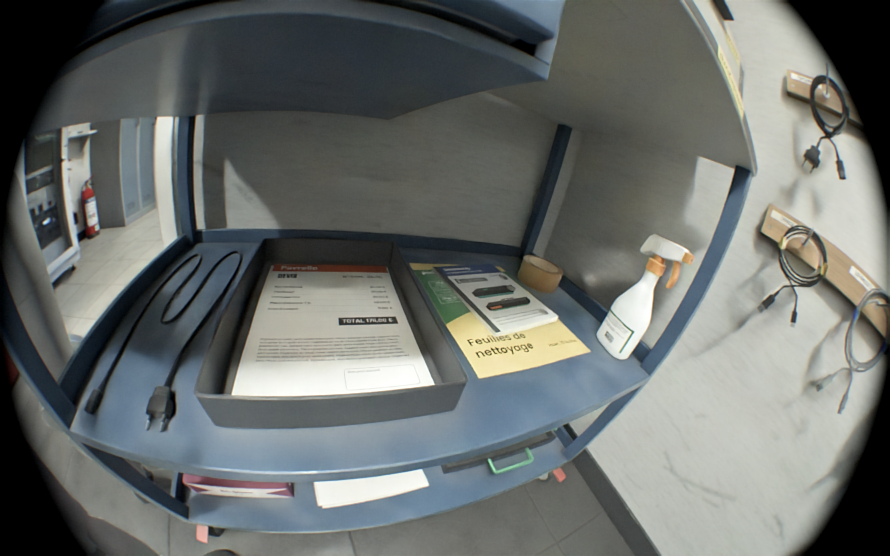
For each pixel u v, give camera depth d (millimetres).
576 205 700
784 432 152
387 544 382
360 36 69
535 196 709
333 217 558
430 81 130
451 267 542
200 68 71
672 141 306
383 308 382
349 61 101
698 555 196
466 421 254
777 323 216
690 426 359
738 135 147
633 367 392
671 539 285
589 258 666
